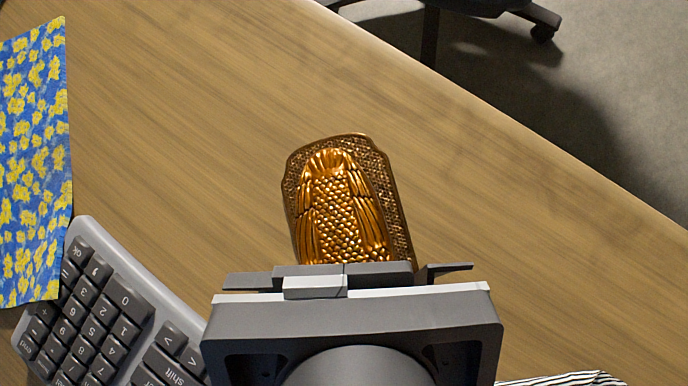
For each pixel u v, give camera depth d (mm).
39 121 294
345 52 289
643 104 1008
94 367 255
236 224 282
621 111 1009
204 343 124
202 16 298
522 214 273
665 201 984
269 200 282
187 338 261
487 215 274
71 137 295
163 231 284
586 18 1034
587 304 266
